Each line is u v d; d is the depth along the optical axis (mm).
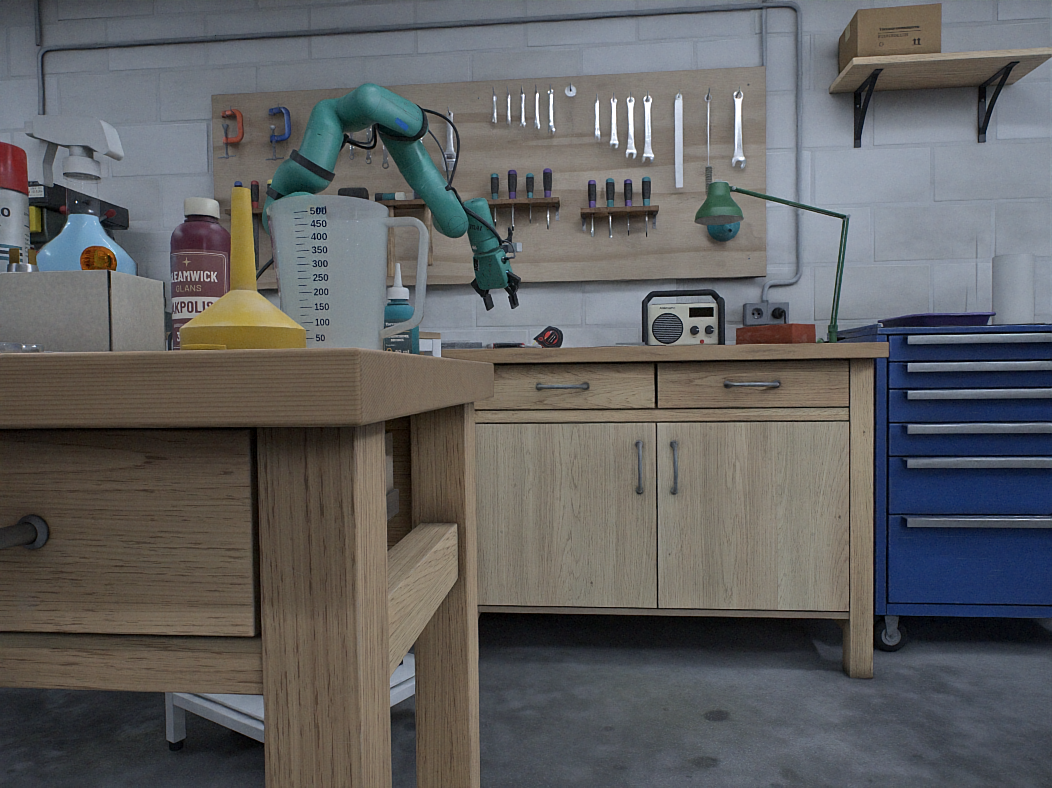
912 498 2056
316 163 1622
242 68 2710
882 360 2057
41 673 446
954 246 2491
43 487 436
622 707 1797
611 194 2495
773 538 1959
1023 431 1989
